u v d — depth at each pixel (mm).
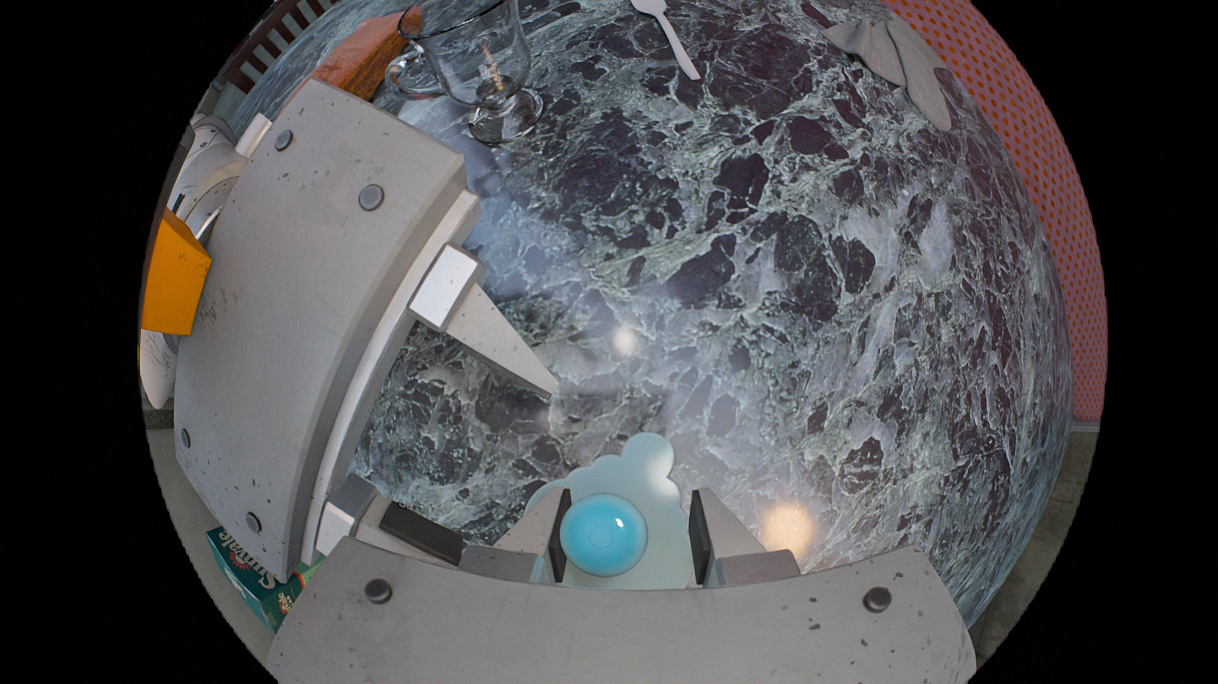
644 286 262
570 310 260
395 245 66
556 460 255
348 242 62
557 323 260
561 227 263
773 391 260
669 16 276
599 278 262
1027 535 253
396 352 92
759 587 54
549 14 274
